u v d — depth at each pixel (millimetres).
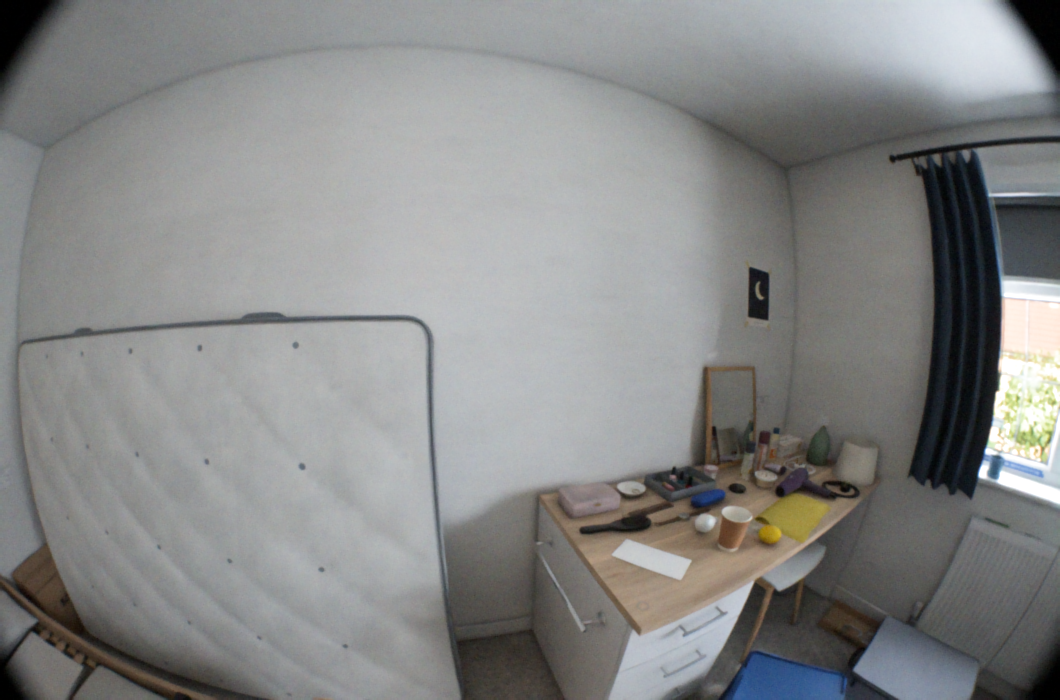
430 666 772
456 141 936
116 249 574
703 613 649
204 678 496
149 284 664
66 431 386
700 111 1141
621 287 1173
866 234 1039
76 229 447
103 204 500
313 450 710
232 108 659
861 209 1033
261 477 657
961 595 367
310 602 679
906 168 722
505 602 1212
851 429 1192
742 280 1362
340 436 729
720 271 1312
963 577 395
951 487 564
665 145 1160
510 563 1190
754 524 872
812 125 953
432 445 800
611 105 1069
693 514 976
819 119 890
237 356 641
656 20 662
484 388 1075
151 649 423
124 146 483
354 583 723
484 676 978
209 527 595
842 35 400
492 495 1130
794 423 1545
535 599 1212
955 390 606
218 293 772
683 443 1360
